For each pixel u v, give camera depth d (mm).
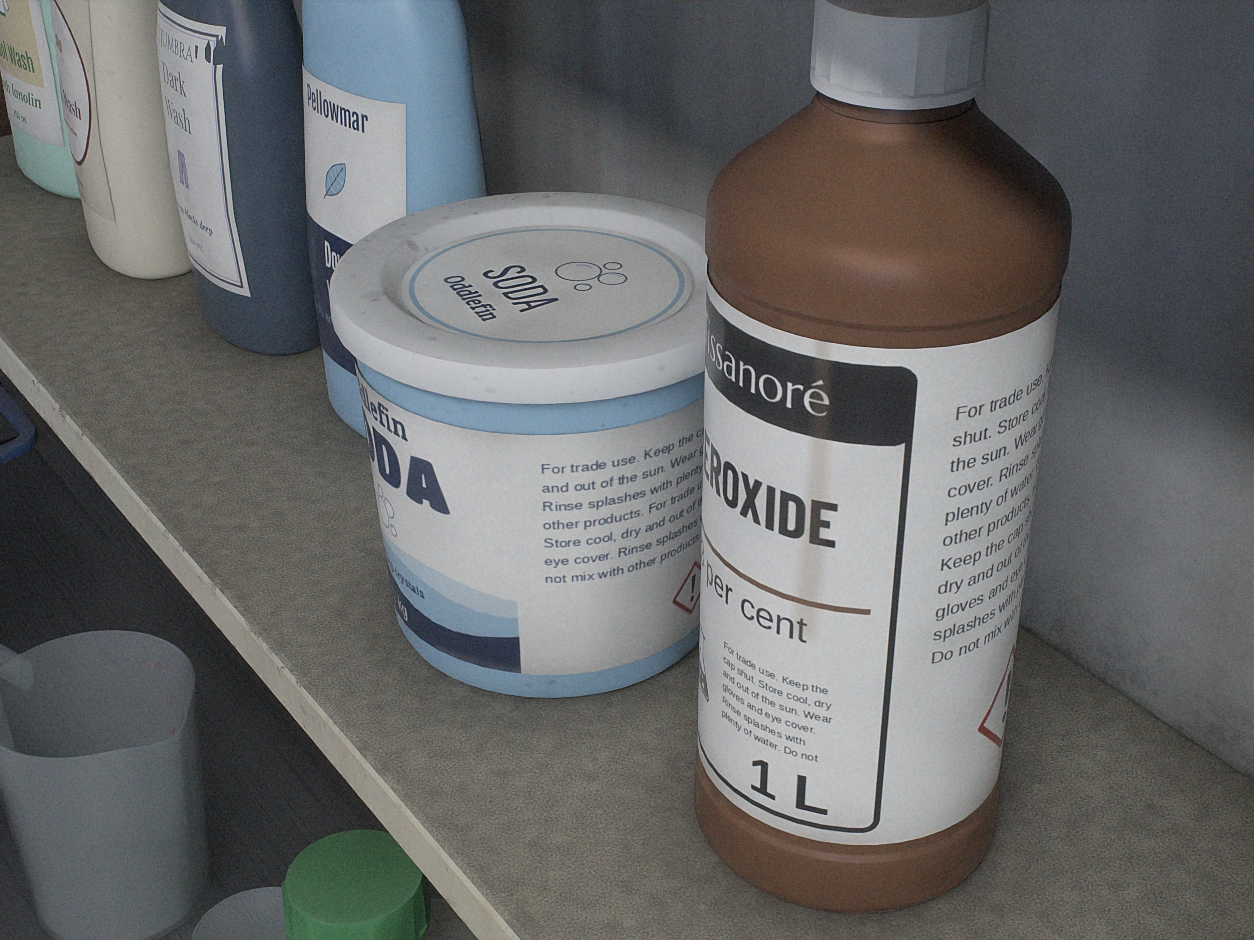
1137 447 557
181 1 735
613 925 500
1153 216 525
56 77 920
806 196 412
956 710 471
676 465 551
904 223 404
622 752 564
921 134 411
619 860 522
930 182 408
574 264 581
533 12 781
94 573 1356
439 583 571
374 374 547
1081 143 540
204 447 729
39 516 1425
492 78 828
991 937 496
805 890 498
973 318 410
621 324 543
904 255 402
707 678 497
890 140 411
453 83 648
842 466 429
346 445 731
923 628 452
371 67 644
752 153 436
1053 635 615
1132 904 507
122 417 751
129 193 841
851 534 438
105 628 1295
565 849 526
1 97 1364
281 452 726
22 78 934
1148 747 566
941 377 416
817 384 421
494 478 537
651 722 577
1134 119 520
